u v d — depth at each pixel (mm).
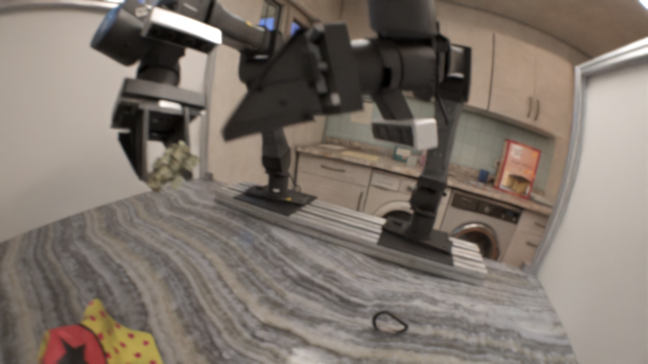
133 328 251
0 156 222
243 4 931
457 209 1527
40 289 220
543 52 1036
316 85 177
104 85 473
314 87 176
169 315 297
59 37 275
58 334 119
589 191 302
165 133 249
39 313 180
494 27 1388
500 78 1310
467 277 458
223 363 245
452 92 399
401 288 440
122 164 614
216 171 1181
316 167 1911
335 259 522
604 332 133
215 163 1159
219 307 339
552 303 350
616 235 183
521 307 362
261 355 270
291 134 1800
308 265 488
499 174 1505
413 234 544
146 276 362
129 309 280
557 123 1158
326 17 1736
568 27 795
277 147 596
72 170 454
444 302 399
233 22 306
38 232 349
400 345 303
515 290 423
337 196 1900
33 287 213
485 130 1739
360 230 585
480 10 1386
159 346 240
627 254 138
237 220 638
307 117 179
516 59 1189
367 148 2246
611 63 143
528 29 1211
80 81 397
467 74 370
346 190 1856
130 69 530
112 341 191
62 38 285
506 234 1390
